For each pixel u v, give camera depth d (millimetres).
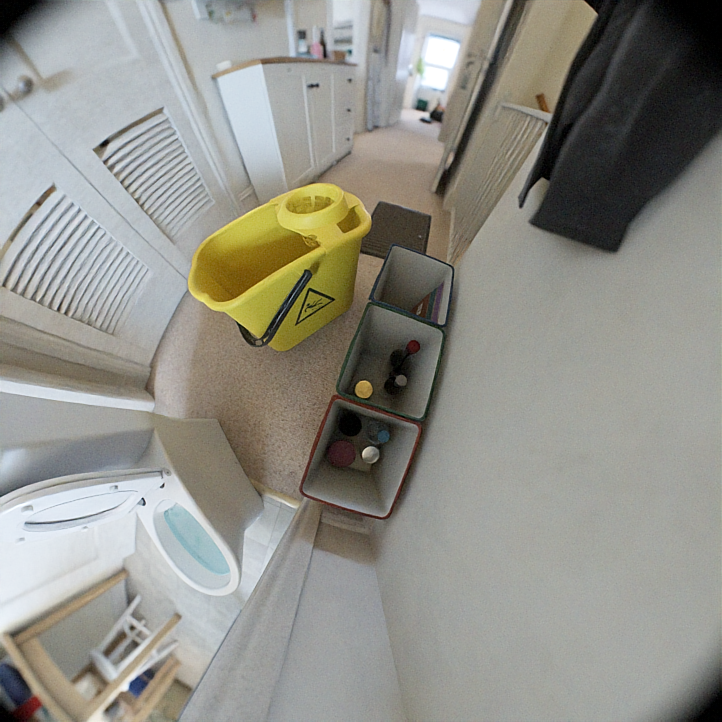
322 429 390
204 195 606
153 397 681
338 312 757
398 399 675
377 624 162
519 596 64
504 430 191
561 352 134
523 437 156
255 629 103
